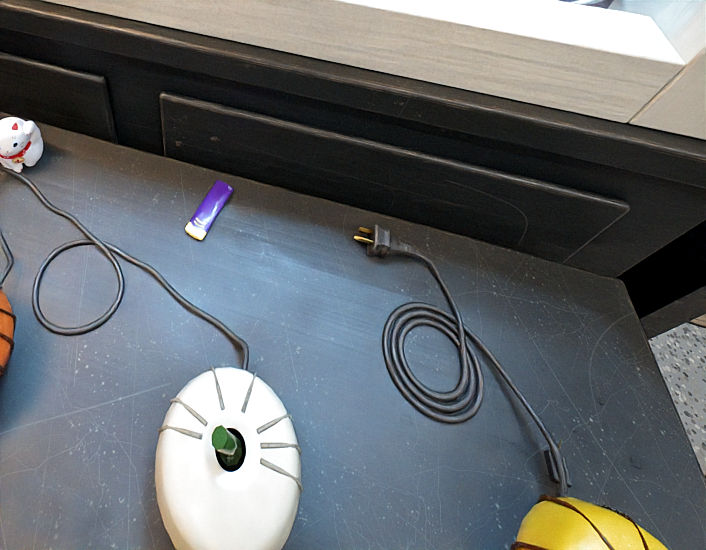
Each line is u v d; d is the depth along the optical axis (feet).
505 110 1.501
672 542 1.278
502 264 1.808
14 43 2.107
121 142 2.383
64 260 1.778
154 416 1.429
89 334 1.591
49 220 1.898
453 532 1.271
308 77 1.632
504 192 1.760
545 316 1.673
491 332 1.628
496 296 1.718
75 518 1.268
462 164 1.751
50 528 1.255
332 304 1.683
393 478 1.342
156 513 1.277
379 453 1.380
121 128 2.300
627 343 1.622
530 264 1.811
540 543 1.103
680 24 1.337
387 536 1.260
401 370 1.519
